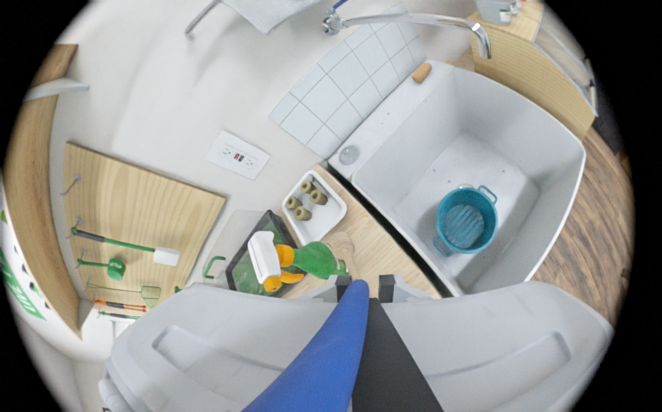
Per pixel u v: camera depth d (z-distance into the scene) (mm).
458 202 515
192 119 290
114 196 258
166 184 337
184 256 510
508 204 410
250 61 262
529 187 351
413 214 645
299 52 288
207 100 280
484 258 443
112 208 269
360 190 460
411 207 656
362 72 376
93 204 221
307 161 530
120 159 234
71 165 129
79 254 231
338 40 291
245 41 223
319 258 311
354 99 434
